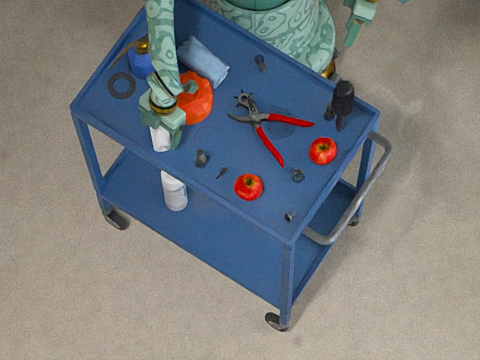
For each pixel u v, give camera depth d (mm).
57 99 4432
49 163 4374
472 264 4304
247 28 3984
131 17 4510
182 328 4239
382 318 4255
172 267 4289
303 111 3564
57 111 4421
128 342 4225
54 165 4373
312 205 3497
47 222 4323
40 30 4494
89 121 3528
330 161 3506
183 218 4077
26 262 4288
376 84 4459
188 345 4225
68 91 4439
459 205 4355
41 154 4382
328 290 4276
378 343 4234
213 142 3539
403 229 4331
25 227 4318
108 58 3572
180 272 4286
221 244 4058
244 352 4221
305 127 3553
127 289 4269
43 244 4304
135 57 3506
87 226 4321
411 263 4303
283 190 3507
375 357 4222
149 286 4272
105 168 4372
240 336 4234
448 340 4239
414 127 4422
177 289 4271
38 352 4213
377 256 4307
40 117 4415
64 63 4465
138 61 3507
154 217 4077
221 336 4234
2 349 4214
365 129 3529
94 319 4243
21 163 4373
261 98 3572
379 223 4336
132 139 3538
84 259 4293
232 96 3572
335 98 3340
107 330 4234
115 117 3553
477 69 4477
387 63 4479
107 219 4262
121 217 4254
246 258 4048
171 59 3305
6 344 4219
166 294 4266
